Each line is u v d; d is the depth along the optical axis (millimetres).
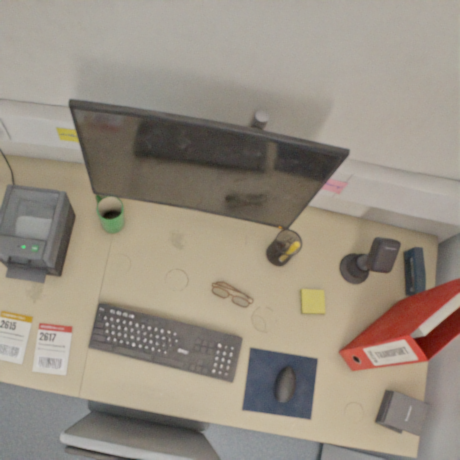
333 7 555
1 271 1082
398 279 1079
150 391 1049
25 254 931
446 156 792
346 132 783
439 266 1113
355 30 580
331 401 1045
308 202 774
